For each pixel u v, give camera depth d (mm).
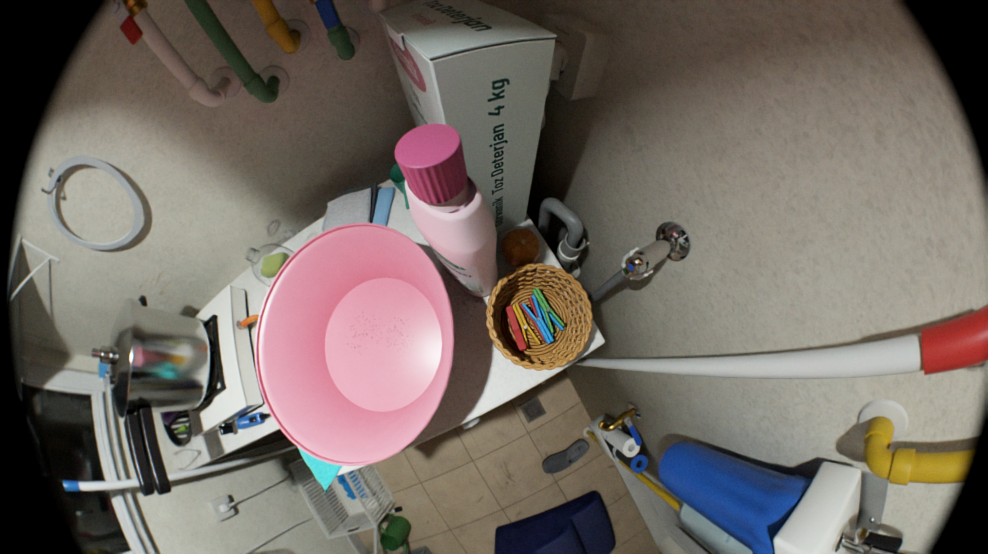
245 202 319
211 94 113
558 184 433
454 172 149
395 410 327
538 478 1017
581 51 171
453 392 343
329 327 360
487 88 155
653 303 338
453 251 213
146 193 135
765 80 77
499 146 224
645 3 108
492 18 137
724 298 208
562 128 329
